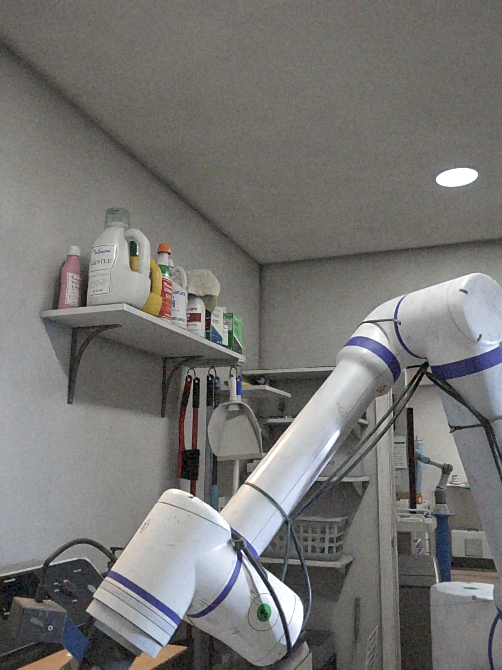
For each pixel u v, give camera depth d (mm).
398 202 2704
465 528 8386
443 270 3200
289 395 3040
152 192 2436
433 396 8875
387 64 1765
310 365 3363
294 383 3376
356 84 1861
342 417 1009
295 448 968
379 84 1860
